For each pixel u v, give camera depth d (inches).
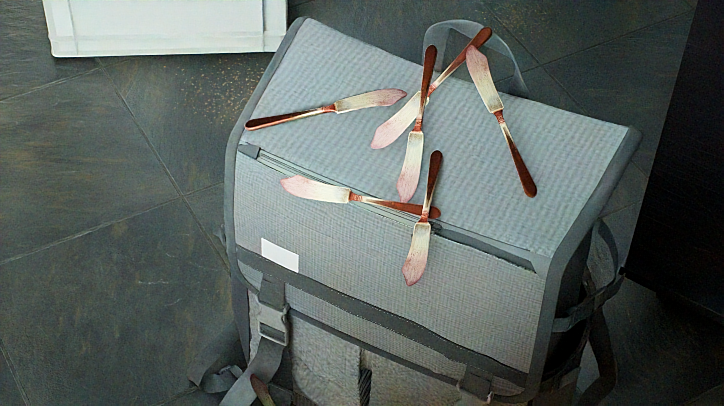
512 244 51.11
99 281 73.68
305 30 57.62
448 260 52.55
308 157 54.15
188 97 84.13
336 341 60.79
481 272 52.30
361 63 56.80
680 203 67.39
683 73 62.03
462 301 53.71
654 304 73.77
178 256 75.09
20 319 71.71
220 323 71.94
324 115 55.45
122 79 85.09
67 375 69.31
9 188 78.28
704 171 65.10
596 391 66.64
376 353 59.16
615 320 72.92
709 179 65.25
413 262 50.05
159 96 84.11
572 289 56.85
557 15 90.89
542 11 91.14
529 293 51.97
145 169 79.68
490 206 52.12
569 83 86.15
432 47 54.29
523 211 51.82
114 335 71.17
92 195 78.10
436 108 55.38
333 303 57.88
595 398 66.61
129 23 84.77
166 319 72.01
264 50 86.72
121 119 82.57
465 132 54.55
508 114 54.64
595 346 66.00
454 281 53.19
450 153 53.93
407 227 52.52
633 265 71.50
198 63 86.37
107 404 68.15
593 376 70.30
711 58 60.56
